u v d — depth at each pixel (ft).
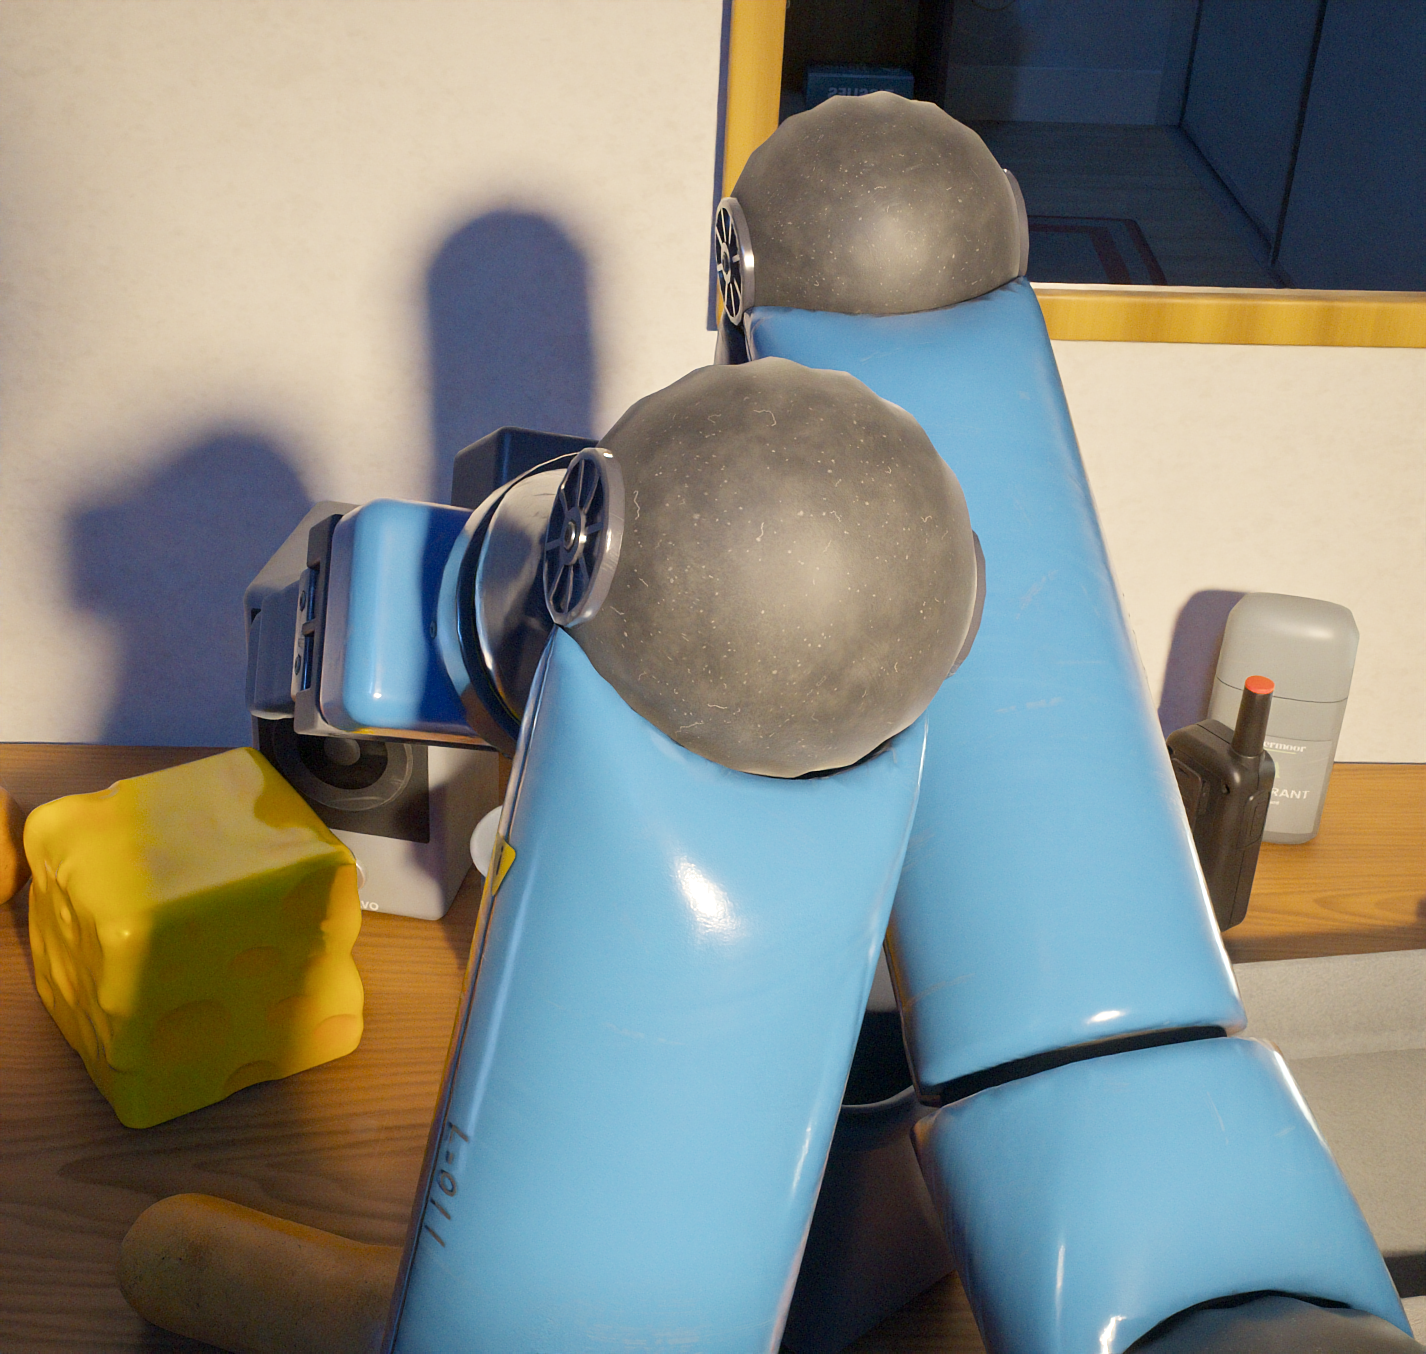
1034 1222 1.462
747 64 3.170
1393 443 3.604
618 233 3.359
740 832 1.257
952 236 1.775
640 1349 1.291
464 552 1.503
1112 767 1.604
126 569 3.598
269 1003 2.932
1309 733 3.503
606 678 1.274
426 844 3.239
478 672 1.496
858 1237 2.514
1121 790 1.600
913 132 1.782
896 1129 2.377
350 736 1.694
